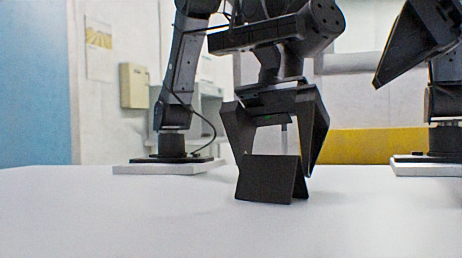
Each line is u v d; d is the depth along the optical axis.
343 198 0.529
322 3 0.538
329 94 1.790
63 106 2.157
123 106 3.154
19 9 1.927
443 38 0.458
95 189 0.681
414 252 0.300
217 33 0.534
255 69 1.894
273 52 0.543
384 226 0.378
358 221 0.401
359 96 1.750
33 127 1.985
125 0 3.262
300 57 0.587
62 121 2.149
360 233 0.356
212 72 5.021
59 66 2.138
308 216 0.430
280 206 0.488
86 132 2.782
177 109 0.936
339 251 0.307
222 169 0.952
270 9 0.613
